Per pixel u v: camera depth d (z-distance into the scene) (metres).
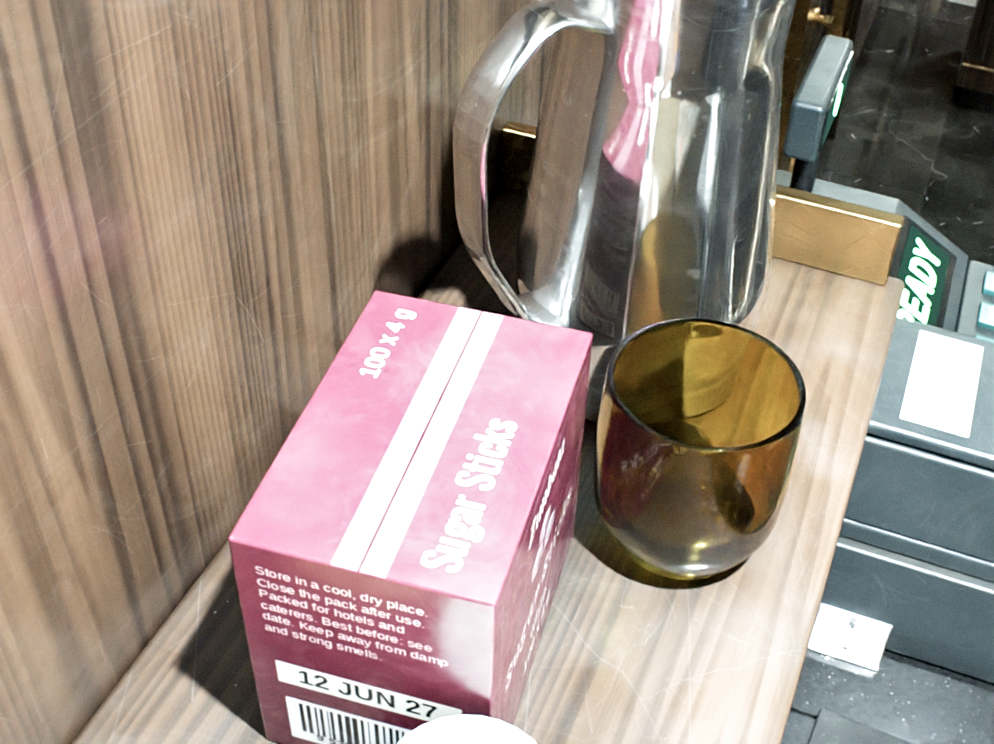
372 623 0.370
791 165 2.894
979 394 0.888
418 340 0.436
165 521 0.457
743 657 0.468
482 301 0.635
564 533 0.479
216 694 0.449
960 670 0.959
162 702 0.445
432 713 0.392
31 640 0.394
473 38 0.616
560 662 0.465
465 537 0.366
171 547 0.467
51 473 0.381
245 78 0.425
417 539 0.365
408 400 0.412
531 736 0.440
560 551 0.478
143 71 0.369
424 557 0.360
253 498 0.376
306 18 0.453
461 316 0.448
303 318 0.522
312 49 0.464
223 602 0.482
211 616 0.477
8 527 0.367
